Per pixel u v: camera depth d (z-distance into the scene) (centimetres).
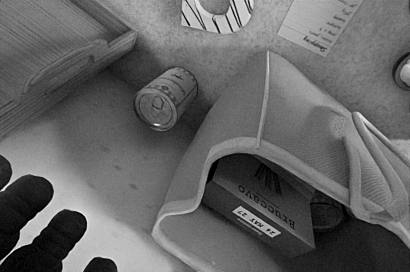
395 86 34.1
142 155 37.2
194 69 40.8
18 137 27.7
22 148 27.2
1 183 5.3
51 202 25.5
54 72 25.5
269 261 32.7
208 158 16.2
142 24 38.5
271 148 15.6
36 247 6.6
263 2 32.3
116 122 38.3
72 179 28.4
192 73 41.3
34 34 32.4
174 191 22.9
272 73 26.1
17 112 24.3
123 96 43.2
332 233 44.3
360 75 34.5
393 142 39.2
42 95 26.3
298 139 18.3
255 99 21.1
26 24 32.5
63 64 26.0
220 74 40.1
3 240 5.9
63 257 6.9
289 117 20.1
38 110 27.5
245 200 26.8
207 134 31.6
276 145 16.2
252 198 27.7
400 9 29.0
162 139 42.2
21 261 6.2
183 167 26.9
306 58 35.1
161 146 40.9
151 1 36.0
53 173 27.5
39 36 32.7
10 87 27.7
